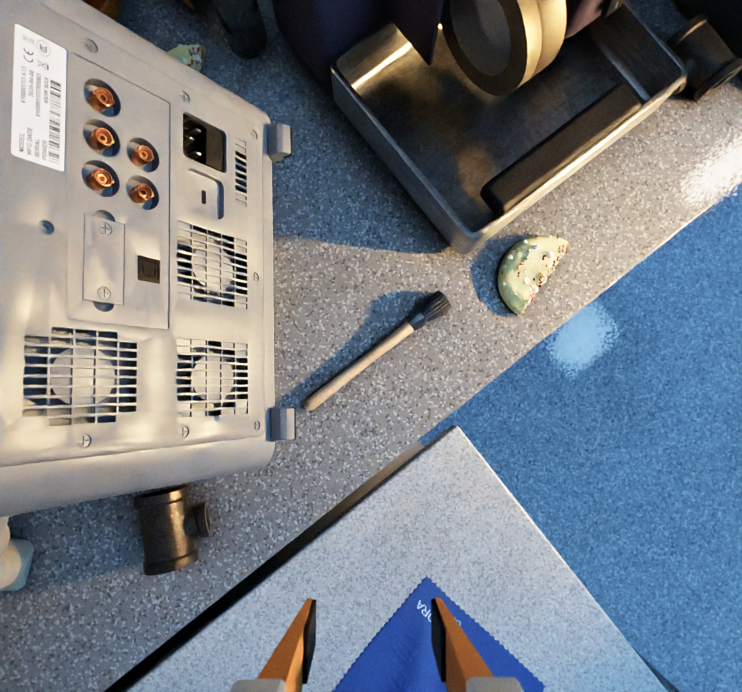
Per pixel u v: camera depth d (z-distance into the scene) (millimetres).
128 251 299
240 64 488
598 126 407
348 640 438
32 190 257
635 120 443
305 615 212
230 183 367
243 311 369
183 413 323
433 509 451
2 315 242
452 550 448
